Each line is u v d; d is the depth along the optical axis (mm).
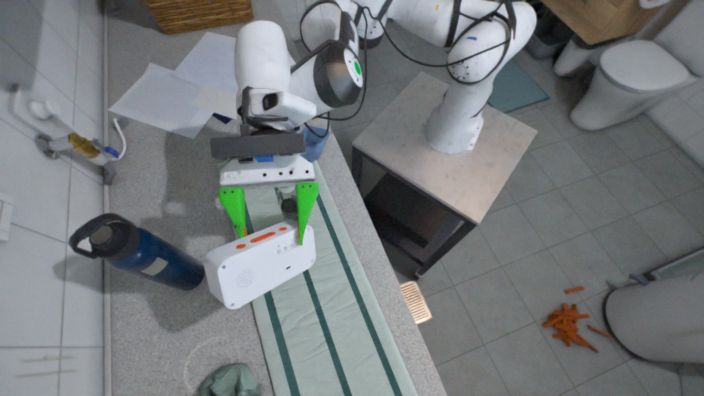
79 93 782
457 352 1401
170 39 1015
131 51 985
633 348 1358
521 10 643
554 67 2261
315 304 632
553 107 2106
